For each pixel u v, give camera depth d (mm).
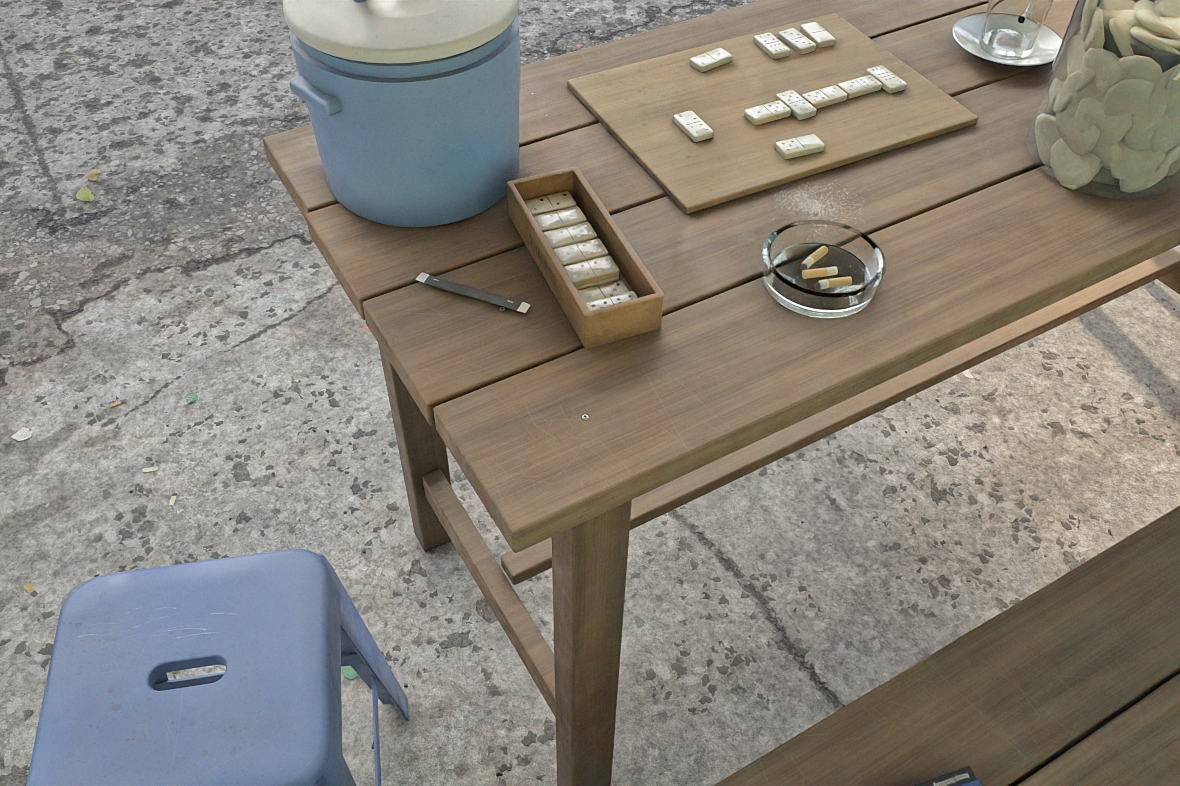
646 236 1001
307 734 954
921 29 1294
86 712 965
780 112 1125
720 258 980
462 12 891
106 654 1006
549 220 981
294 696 980
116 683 985
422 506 1542
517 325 912
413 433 1423
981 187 1070
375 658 1277
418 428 1421
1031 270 976
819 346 900
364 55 859
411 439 1429
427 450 1462
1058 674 1019
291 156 1082
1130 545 1126
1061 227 1022
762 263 976
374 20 875
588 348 894
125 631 1024
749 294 946
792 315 927
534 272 962
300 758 938
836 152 1088
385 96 887
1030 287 959
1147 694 1036
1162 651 1038
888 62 1218
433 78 883
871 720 983
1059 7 1341
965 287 958
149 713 965
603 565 945
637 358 886
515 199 975
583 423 834
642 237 1000
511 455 810
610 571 959
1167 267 1808
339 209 1022
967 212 1036
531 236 957
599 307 898
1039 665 1025
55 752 938
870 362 888
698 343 900
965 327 923
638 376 872
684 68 1201
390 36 864
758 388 865
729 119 1128
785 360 888
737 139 1102
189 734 952
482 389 858
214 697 977
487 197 1009
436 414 841
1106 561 1112
